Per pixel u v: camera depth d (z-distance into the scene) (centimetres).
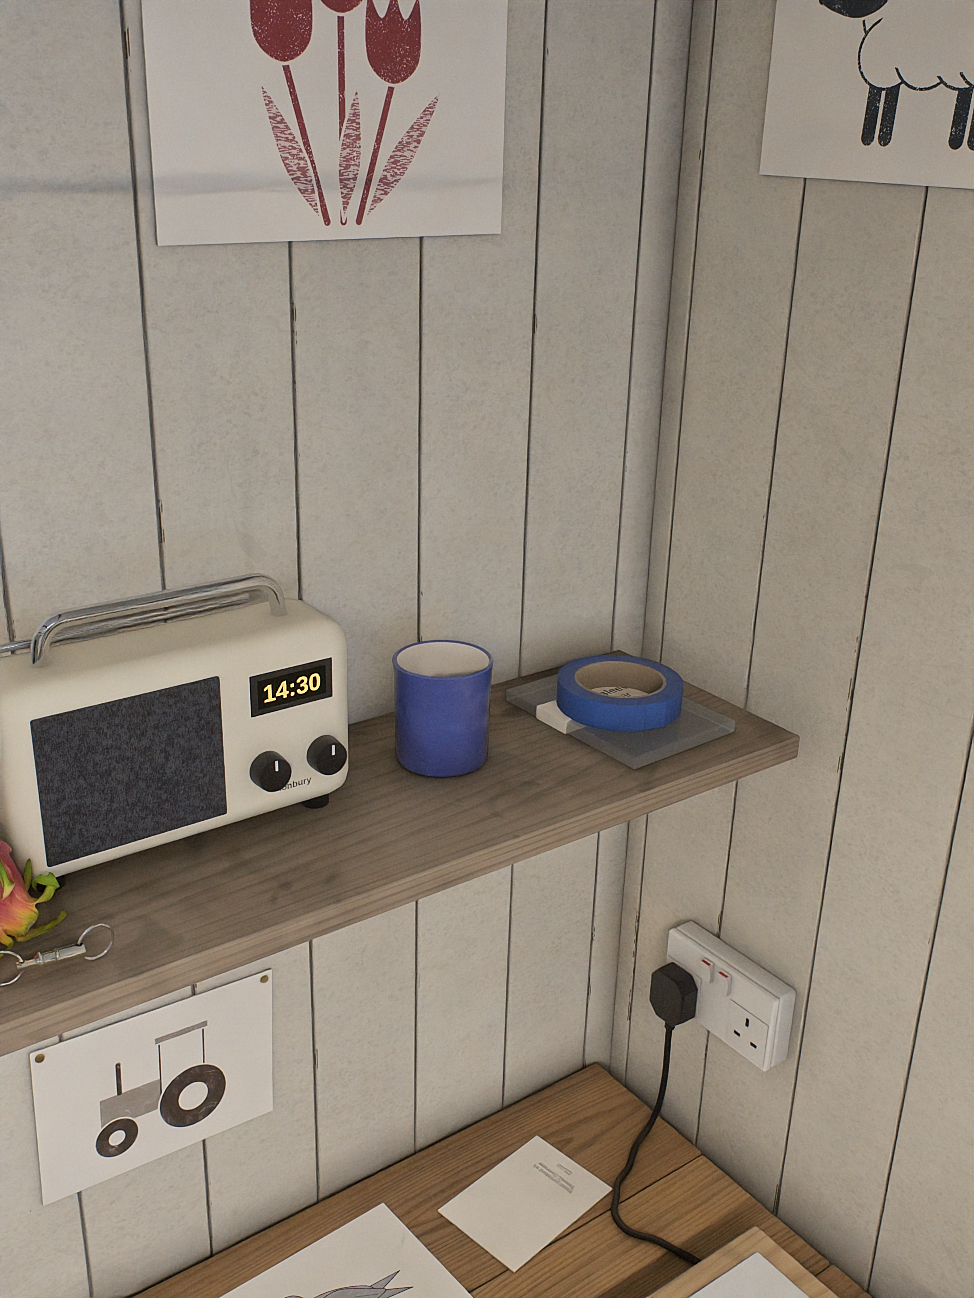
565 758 109.9
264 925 86.3
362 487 107.9
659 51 111.5
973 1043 110.7
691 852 135.1
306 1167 130.2
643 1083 150.4
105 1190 115.8
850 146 101.7
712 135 113.0
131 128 87.7
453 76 100.2
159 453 96.2
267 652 92.2
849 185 102.9
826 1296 115.2
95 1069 110.5
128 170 88.3
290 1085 125.2
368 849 95.6
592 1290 122.2
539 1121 142.5
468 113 102.1
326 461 105.0
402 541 112.1
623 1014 150.8
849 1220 127.5
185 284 93.2
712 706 120.5
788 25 104.0
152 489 96.8
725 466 119.9
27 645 88.6
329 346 101.8
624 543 128.4
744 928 130.9
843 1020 122.5
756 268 112.1
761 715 122.8
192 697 89.2
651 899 142.1
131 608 88.6
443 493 113.1
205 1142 121.2
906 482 104.3
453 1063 138.4
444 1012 134.9
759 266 111.8
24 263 86.2
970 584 101.5
